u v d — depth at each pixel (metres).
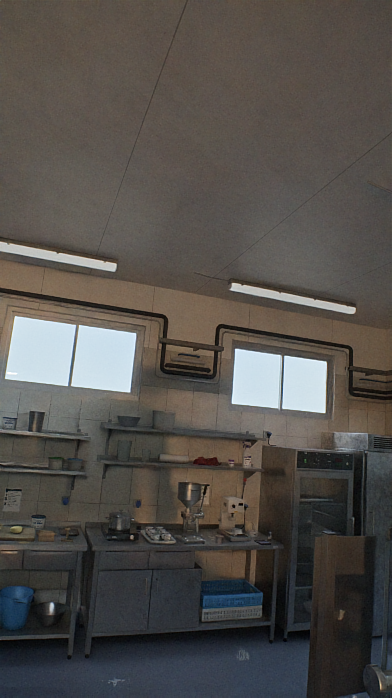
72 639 3.352
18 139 2.373
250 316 5.055
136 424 4.233
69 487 4.127
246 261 3.846
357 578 2.053
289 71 1.782
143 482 4.364
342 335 5.447
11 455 4.003
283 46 1.662
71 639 3.350
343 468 4.334
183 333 4.751
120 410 4.400
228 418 4.771
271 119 2.078
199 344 4.672
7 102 2.085
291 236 3.295
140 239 3.570
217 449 4.674
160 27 1.622
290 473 4.217
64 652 3.424
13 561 3.307
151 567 3.642
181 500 4.065
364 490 4.298
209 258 3.848
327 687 1.865
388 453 4.419
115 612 3.491
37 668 3.145
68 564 3.434
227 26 1.596
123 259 4.030
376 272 3.832
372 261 3.609
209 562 4.455
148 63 1.801
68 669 3.179
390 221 2.934
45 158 2.538
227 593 4.228
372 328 5.624
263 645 3.836
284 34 1.608
